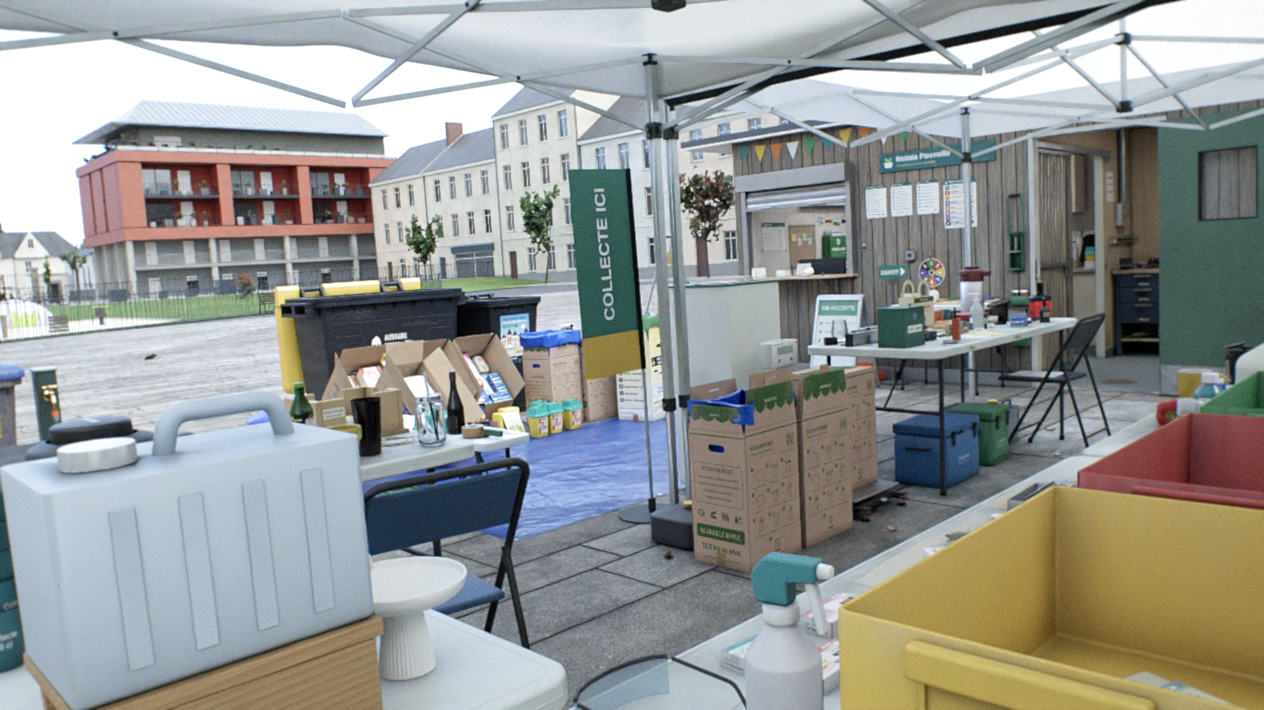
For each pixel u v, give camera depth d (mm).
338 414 2780
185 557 852
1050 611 684
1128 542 649
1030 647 659
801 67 3622
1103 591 665
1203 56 5108
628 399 7241
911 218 8303
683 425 4326
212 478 868
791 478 3782
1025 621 650
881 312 4563
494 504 2198
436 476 2038
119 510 809
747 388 4748
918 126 5744
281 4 2931
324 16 3001
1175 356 6810
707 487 3711
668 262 9661
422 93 3270
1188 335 6716
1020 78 4476
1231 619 607
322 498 945
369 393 3045
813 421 3878
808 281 9172
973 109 6154
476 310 7819
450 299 7578
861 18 3391
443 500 2091
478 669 1159
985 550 598
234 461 883
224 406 961
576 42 3744
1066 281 8427
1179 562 626
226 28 2856
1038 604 667
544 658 1181
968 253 6294
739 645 1137
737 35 3726
